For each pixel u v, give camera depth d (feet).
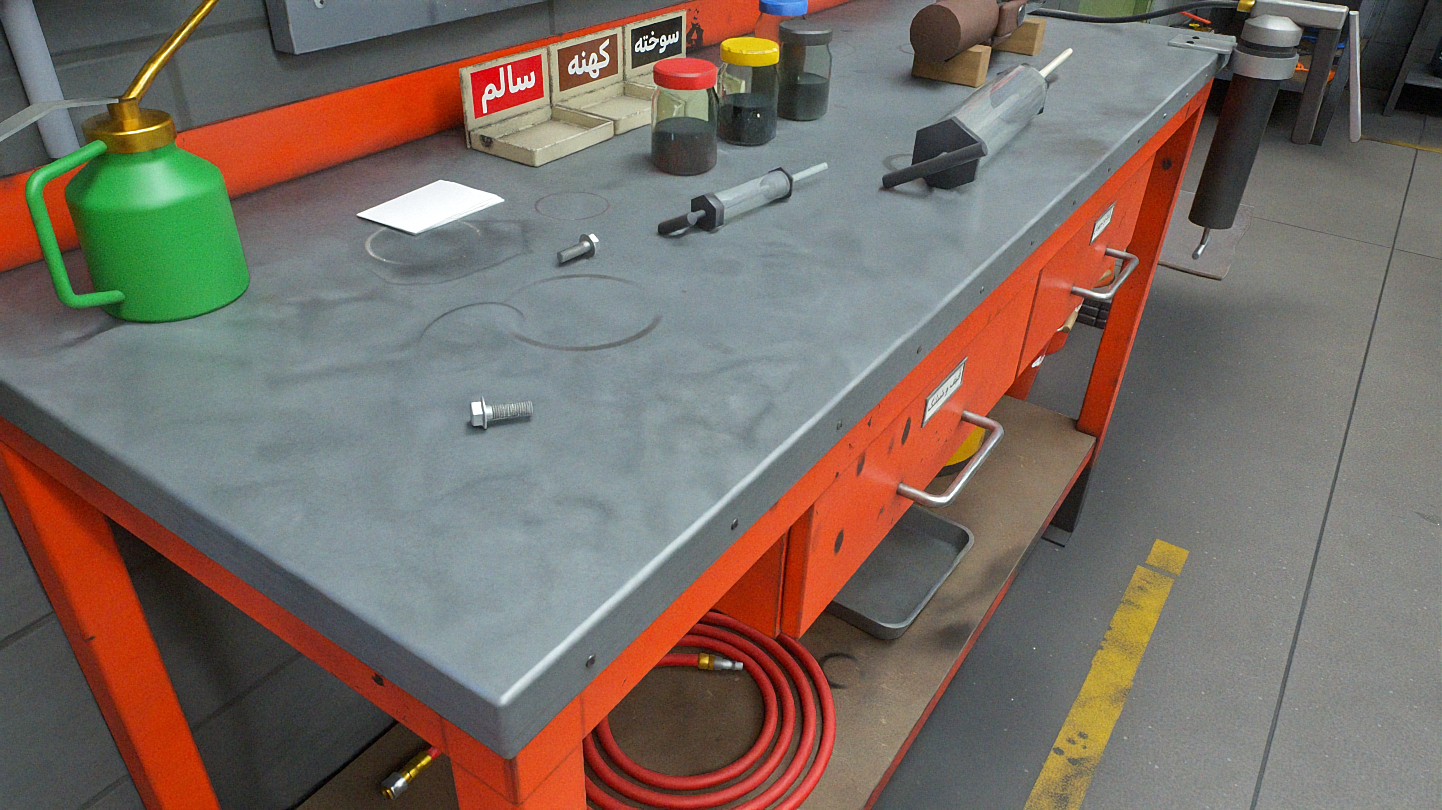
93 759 2.779
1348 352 8.018
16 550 2.402
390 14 2.656
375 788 3.558
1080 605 5.478
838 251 2.372
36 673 2.552
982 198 2.697
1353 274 9.300
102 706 2.672
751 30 4.248
